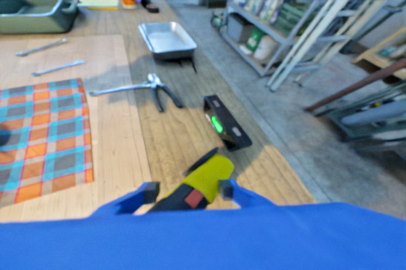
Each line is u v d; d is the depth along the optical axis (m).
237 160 0.202
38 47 0.322
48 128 0.211
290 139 1.177
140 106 0.248
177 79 0.296
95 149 0.197
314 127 1.265
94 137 0.208
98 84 0.272
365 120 0.988
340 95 1.051
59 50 0.329
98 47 0.346
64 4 0.395
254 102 1.401
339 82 1.677
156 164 0.192
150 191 0.079
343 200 0.929
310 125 1.275
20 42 0.339
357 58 1.870
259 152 0.211
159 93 0.269
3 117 0.215
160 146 0.207
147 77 0.294
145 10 0.503
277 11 1.201
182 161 0.196
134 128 0.221
